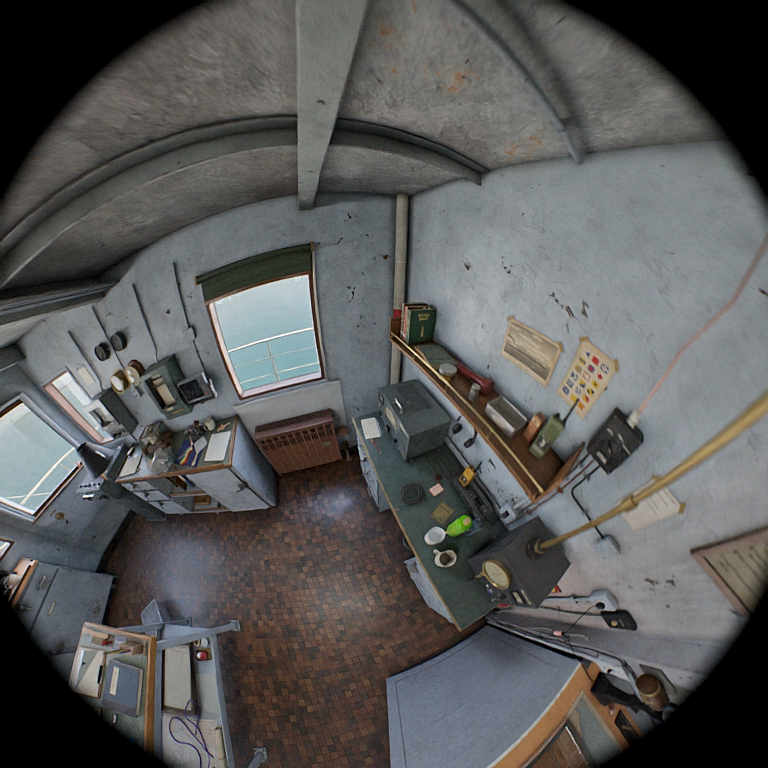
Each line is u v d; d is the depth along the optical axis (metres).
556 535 0.423
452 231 0.662
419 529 0.797
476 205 0.467
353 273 1.077
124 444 0.687
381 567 1.177
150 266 0.368
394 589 1.005
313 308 1.115
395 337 1.126
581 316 0.316
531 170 0.194
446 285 0.862
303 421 1.518
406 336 1.042
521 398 0.628
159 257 0.380
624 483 0.204
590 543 0.262
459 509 0.868
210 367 0.986
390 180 0.556
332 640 0.571
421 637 0.614
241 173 0.243
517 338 0.582
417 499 0.933
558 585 0.320
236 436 1.184
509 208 0.357
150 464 0.706
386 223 0.915
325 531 1.420
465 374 0.805
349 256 0.994
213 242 0.550
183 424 1.058
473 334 0.804
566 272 0.306
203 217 0.406
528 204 0.288
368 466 1.349
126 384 0.549
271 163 0.257
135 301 0.399
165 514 0.952
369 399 1.777
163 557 0.581
